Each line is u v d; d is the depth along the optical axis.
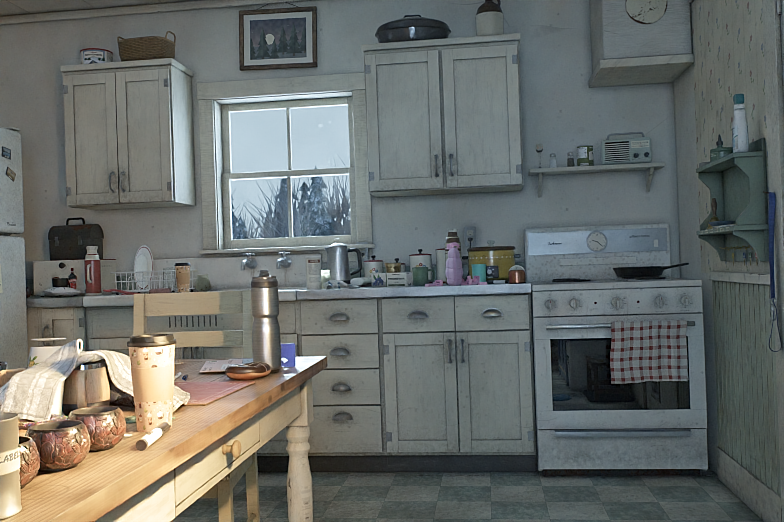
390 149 4.048
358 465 3.865
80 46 4.599
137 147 4.222
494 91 3.982
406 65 4.039
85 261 4.096
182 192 4.307
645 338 3.484
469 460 3.797
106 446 1.190
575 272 4.156
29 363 1.924
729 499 3.236
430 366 3.739
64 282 4.208
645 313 3.554
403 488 3.560
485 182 3.979
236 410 1.511
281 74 4.445
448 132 4.003
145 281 4.309
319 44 4.418
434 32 4.084
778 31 2.659
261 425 1.850
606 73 3.910
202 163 4.484
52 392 1.343
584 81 4.232
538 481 3.596
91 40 4.590
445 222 4.325
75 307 3.981
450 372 3.719
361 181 4.367
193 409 1.531
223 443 1.582
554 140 4.252
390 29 4.088
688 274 3.995
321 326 3.798
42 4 4.476
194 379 1.958
